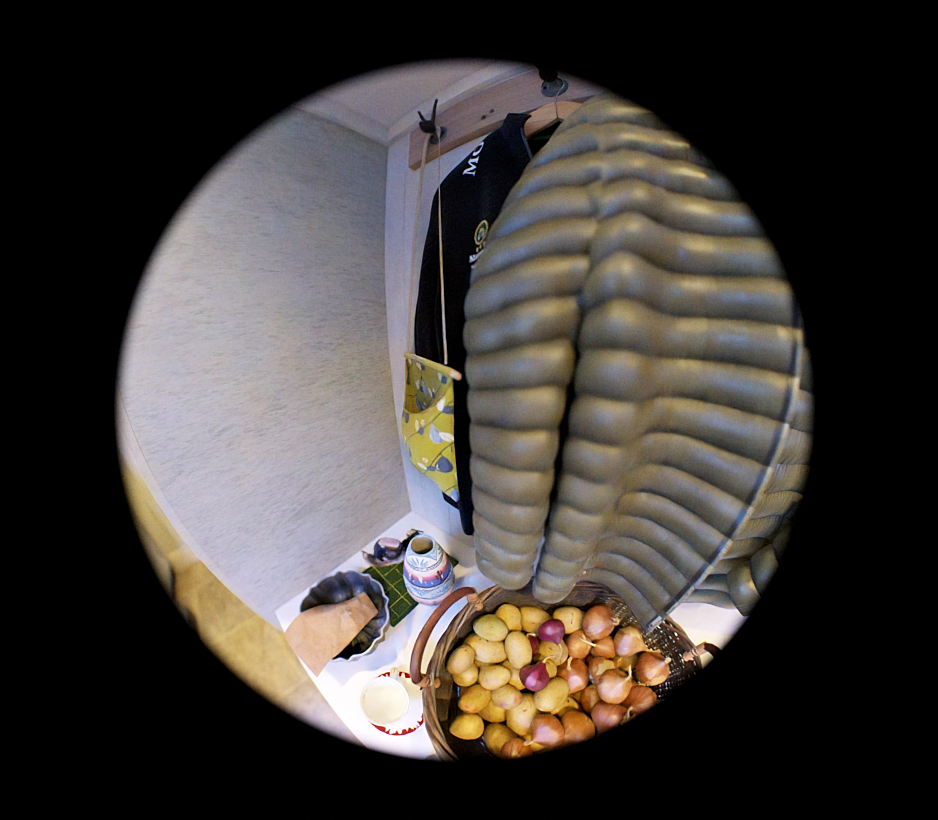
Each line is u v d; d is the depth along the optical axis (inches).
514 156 8.98
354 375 22.32
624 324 6.41
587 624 12.35
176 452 8.79
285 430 16.91
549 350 8.77
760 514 5.73
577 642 11.72
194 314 8.69
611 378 7.22
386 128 13.91
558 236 7.31
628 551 11.09
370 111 10.92
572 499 9.58
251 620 21.59
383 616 17.58
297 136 8.63
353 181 15.10
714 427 6.66
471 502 19.29
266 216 10.53
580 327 8.77
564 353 8.73
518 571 11.49
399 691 10.05
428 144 12.79
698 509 7.31
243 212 8.90
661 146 3.85
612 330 6.78
